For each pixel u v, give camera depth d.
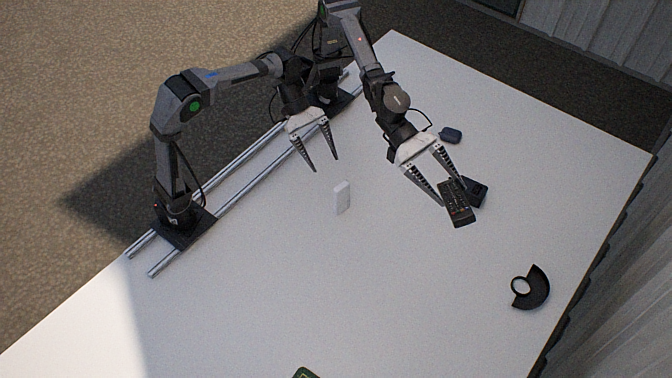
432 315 1.264
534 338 1.234
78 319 1.245
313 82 1.329
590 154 1.579
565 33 3.325
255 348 1.209
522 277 1.319
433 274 1.330
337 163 1.544
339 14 1.244
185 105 1.076
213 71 1.136
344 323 1.249
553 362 1.974
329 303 1.279
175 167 1.196
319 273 1.327
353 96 1.677
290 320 1.251
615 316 1.341
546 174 1.530
